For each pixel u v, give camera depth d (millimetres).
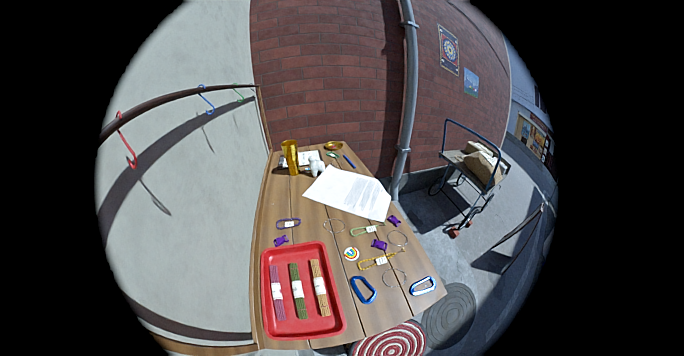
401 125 976
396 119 938
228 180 339
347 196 510
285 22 413
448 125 1046
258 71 579
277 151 850
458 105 910
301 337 167
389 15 408
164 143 115
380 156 1118
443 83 764
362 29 500
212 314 118
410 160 1216
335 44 562
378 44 575
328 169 628
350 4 361
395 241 356
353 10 397
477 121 1070
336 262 328
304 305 231
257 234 378
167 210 117
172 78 93
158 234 88
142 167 72
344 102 807
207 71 197
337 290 271
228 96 340
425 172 1362
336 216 445
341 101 800
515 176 1246
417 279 259
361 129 944
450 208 1245
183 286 96
